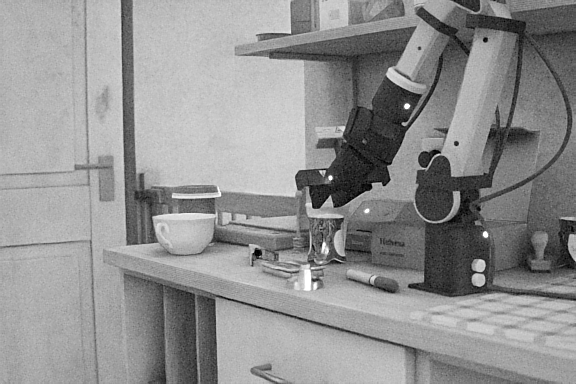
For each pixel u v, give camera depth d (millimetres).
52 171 2497
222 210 2336
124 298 1608
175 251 1492
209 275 1277
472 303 983
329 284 1171
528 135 1320
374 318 974
